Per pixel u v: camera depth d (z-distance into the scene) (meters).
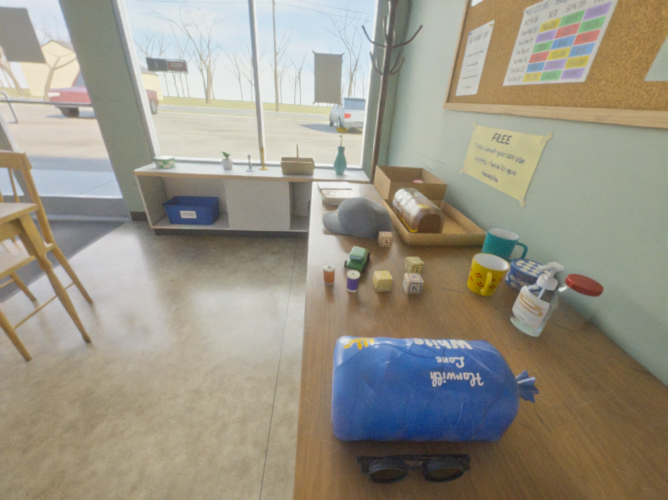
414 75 1.869
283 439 1.041
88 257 2.038
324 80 2.249
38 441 0.968
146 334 1.440
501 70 0.955
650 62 0.516
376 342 0.387
